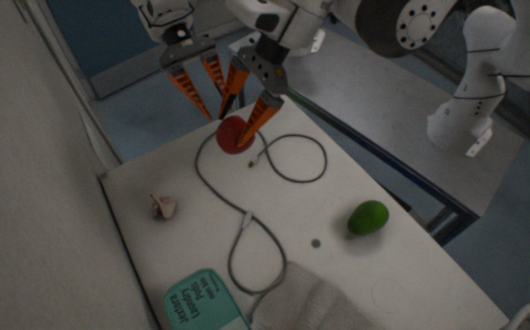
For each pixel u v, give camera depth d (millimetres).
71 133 737
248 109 924
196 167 793
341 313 577
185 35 534
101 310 361
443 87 2260
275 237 674
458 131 814
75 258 371
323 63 1131
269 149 830
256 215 713
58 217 386
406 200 1696
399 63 2440
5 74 431
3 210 257
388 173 1808
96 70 2086
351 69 1106
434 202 1682
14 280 219
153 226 703
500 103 2031
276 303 592
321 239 675
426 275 617
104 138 1394
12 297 205
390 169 1825
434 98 1008
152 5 474
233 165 801
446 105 850
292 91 1062
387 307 584
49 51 986
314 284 610
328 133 2007
